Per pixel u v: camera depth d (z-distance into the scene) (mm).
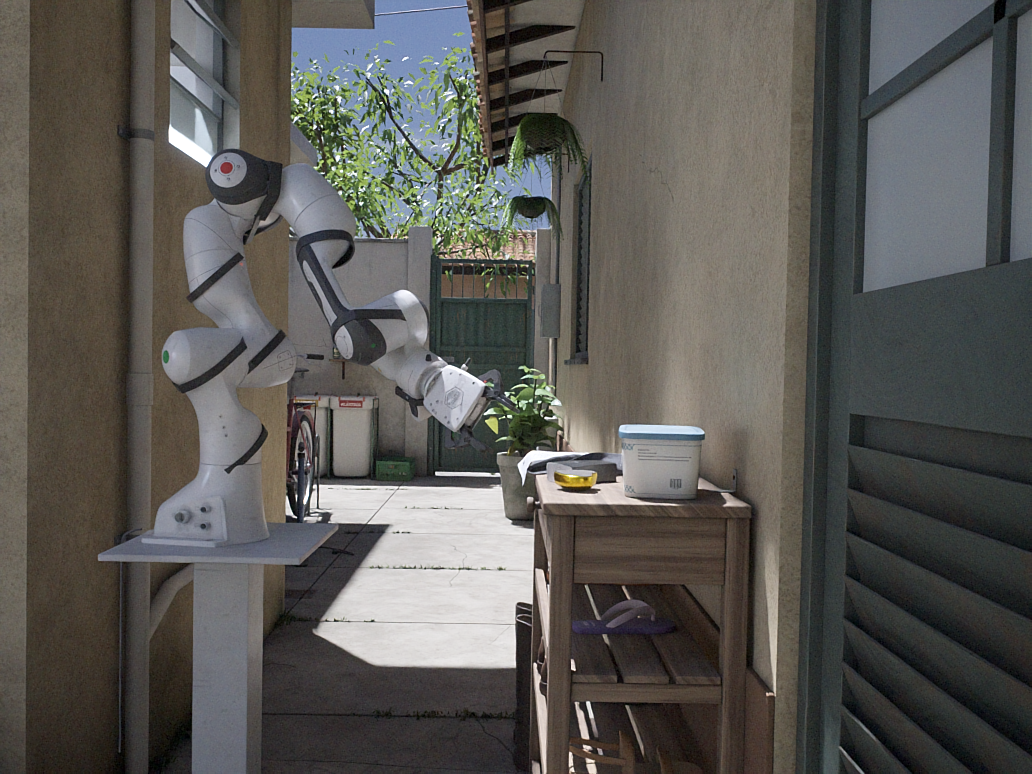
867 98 1130
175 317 2376
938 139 962
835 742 1186
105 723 1999
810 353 1257
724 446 1612
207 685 1670
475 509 6451
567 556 1390
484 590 4117
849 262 1169
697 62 1909
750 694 1371
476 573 4455
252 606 1692
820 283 1232
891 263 1074
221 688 1670
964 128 908
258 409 3193
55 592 1764
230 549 1603
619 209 3204
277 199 1706
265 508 3313
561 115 6948
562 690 1395
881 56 1115
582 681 1399
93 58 1882
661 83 2361
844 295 1184
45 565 1723
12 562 1654
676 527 1396
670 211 2194
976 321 850
